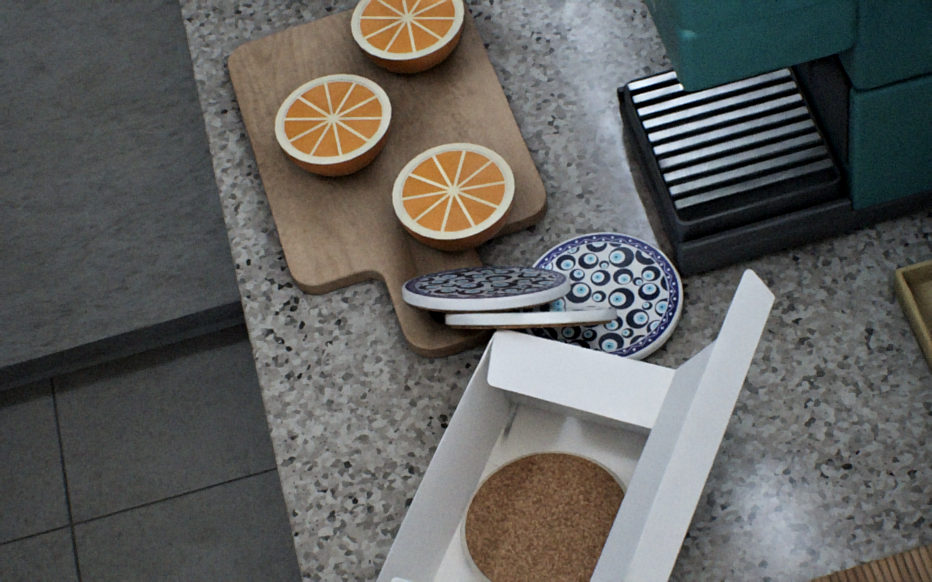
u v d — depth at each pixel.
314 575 1.140
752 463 1.143
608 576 0.999
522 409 1.185
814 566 1.099
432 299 1.145
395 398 1.204
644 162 1.257
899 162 1.180
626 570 0.978
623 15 1.362
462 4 1.321
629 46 1.345
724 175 1.207
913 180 1.198
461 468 1.128
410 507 1.067
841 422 1.150
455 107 1.318
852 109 1.137
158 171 2.058
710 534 1.120
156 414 2.330
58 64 1.907
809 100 1.240
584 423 1.172
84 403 2.354
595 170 1.286
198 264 2.189
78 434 2.329
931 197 1.216
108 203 2.077
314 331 1.241
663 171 1.244
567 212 1.269
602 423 1.169
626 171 1.282
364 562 1.141
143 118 1.993
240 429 2.301
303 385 1.219
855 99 1.128
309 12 1.406
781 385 1.171
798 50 1.081
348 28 1.374
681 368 1.084
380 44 1.311
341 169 1.262
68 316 2.204
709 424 0.953
